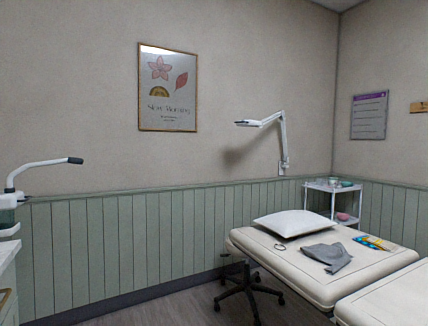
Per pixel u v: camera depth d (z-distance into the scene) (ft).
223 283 6.395
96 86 4.908
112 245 5.268
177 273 6.094
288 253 3.559
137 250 5.549
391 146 7.063
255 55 6.808
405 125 6.736
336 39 8.477
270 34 7.015
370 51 7.545
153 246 5.730
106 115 5.041
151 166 5.594
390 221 7.107
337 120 8.632
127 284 5.493
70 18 4.606
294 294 6.125
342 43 8.387
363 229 7.836
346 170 8.360
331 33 8.323
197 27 5.889
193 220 6.206
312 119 8.172
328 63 8.365
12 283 2.720
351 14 8.078
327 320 5.256
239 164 6.819
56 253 4.759
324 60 8.251
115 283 5.360
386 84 7.151
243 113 6.755
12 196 3.399
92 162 4.977
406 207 6.733
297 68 7.651
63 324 4.926
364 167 7.791
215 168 6.444
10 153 4.318
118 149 5.210
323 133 8.509
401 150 6.835
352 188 7.325
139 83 5.268
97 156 5.016
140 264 5.607
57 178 4.694
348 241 4.019
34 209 4.530
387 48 7.111
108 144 5.103
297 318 5.296
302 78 7.793
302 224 4.149
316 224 4.255
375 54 7.414
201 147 6.193
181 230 6.061
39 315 4.704
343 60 8.367
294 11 7.407
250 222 7.156
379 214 7.378
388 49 7.088
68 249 4.856
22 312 4.566
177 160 5.899
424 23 6.326
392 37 6.990
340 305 2.500
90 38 4.791
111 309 5.369
